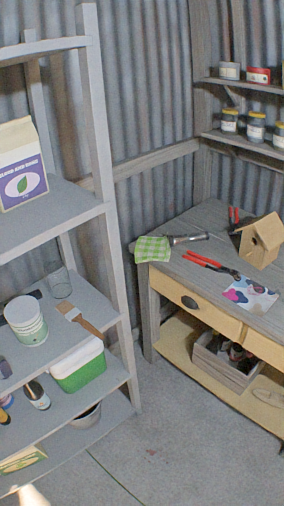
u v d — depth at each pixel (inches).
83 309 38.81
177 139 55.54
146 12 37.62
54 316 37.99
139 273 54.71
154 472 47.32
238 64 40.27
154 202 58.11
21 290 45.02
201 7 39.95
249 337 39.10
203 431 54.26
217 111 53.87
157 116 49.24
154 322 61.56
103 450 52.22
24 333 32.15
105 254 33.19
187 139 55.55
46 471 43.95
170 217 63.68
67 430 52.27
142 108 46.49
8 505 38.62
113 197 29.08
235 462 46.69
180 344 64.86
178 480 45.21
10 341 34.63
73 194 30.58
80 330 35.95
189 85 50.94
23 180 28.59
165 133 52.83
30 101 31.04
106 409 56.50
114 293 36.10
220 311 41.70
